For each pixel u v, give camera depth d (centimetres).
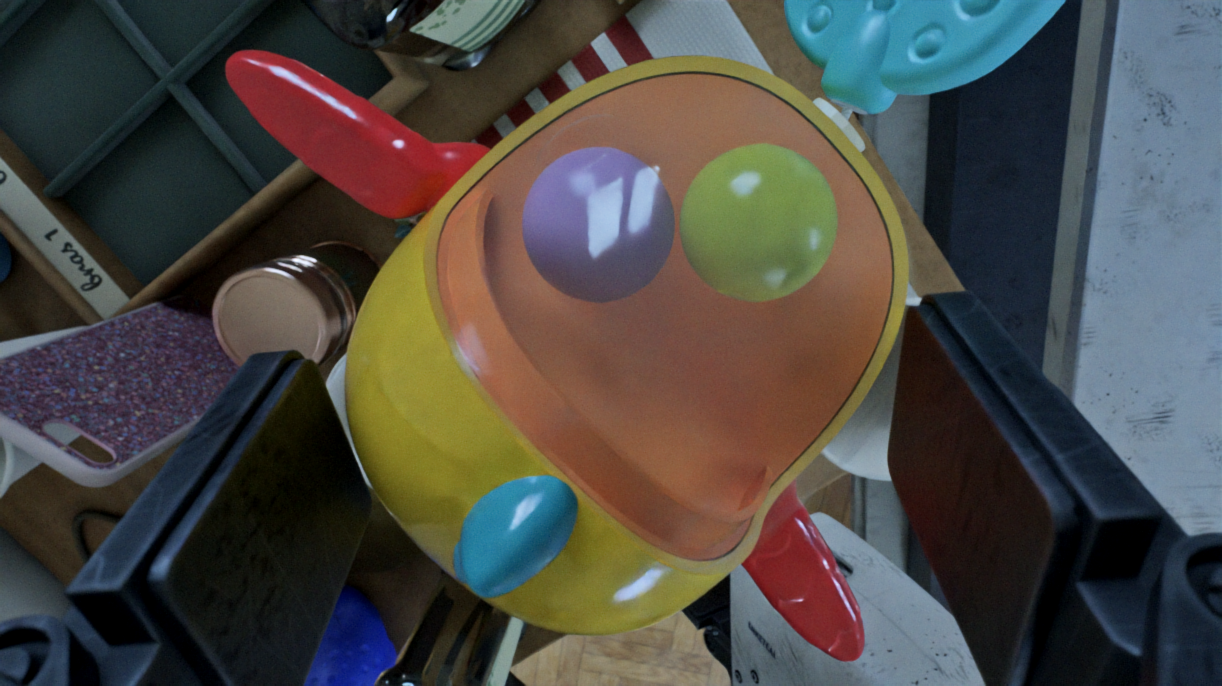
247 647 7.6
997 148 79.6
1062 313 44.8
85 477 31.6
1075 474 6.2
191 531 6.9
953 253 83.4
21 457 38.7
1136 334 42.4
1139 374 43.1
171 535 6.9
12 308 47.4
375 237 44.0
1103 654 5.9
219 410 8.3
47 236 42.7
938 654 22.4
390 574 51.4
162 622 6.7
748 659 28.5
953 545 8.3
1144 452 44.6
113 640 6.6
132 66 40.9
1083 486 6.1
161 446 35.2
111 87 41.4
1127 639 5.7
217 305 36.6
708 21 38.7
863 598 24.6
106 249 44.3
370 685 48.4
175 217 43.4
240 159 41.3
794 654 25.1
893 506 104.9
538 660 145.6
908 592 24.8
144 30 40.3
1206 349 42.4
